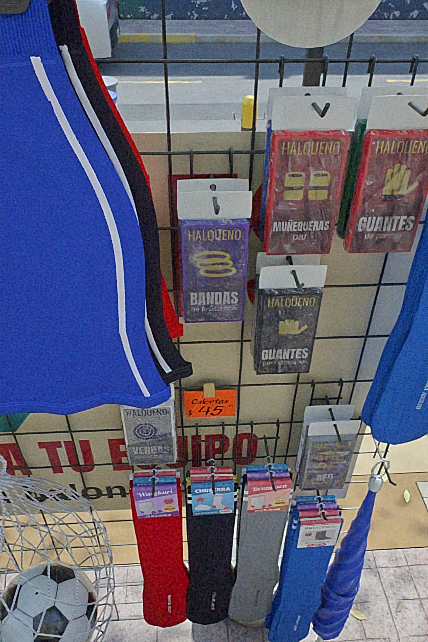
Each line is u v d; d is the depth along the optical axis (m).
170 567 1.052
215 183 0.597
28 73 0.399
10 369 0.580
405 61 0.560
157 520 0.940
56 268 0.499
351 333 0.822
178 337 0.791
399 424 0.779
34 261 0.495
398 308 0.796
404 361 0.698
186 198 0.570
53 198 0.458
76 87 0.440
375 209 0.582
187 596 1.146
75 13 0.409
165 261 0.717
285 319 0.674
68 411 0.620
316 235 0.598
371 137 0.530
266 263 0.671
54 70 0.398
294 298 0.653
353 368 0.872
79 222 0.474
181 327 0.723
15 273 0.502
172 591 1.119
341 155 0.540
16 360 0.572
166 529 0.962
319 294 0.652
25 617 0.889
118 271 0.506
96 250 0.492
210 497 0.901
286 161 0.540
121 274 0.508
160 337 0.616
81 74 0.435
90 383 0.601
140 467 1.007
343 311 0.793
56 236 0.479
